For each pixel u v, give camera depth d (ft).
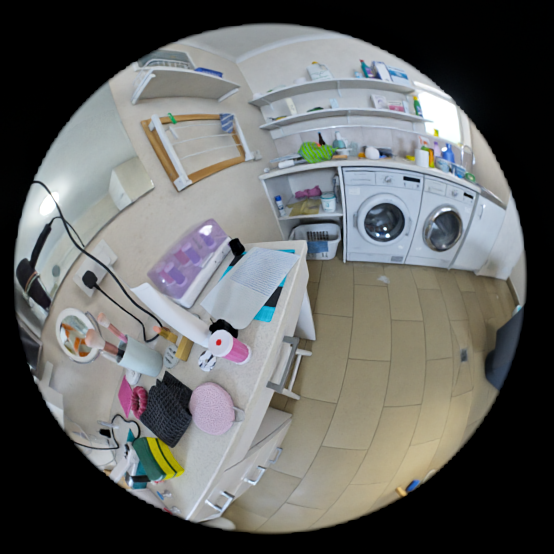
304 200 4.197
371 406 1.563
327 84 1.077
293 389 2.387
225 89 0.931
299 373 2.588
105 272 0.704
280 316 0.750
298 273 0.956
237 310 0.860
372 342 2.423
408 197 1.882
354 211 2.836
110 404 0.461
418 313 2.239
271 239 3.686
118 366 0.753
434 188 1.296
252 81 1.493
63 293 0.318
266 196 3.306
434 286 2.331
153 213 1.152
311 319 2.131
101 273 0.667
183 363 0.713
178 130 1.004
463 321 1.272
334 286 3.714
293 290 0.880
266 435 0.965
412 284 2.740
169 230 1.378
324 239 4.767
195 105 0.961
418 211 1.945
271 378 0.758
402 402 1.276
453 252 1.847
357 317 2.931
